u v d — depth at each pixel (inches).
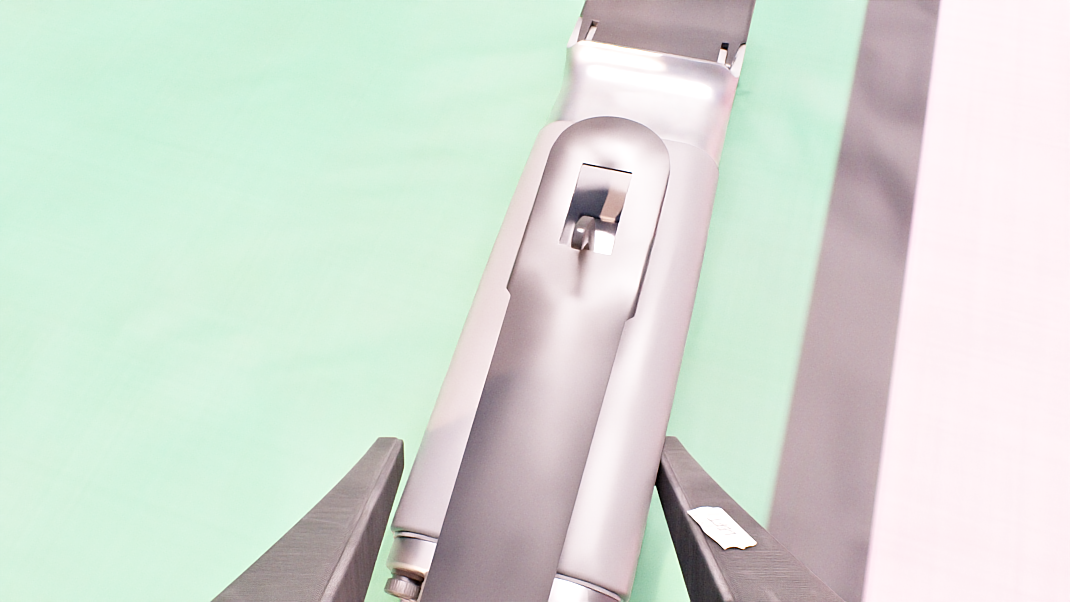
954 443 6.55
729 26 6.89
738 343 7.06
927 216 7.65
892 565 6.10
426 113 8.51
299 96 8.69
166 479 6.63
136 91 8.81
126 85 8.86
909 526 6.24
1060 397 6.72
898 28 8.89
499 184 8.01
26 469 6.72
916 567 6.09
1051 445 6.52
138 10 9.45
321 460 6.67
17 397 7.04
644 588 6.08
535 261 5.18
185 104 8.69
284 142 8.38
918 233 7.56
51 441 6.83
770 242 7.57
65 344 7.29
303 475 6.61
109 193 8.12
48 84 8.91
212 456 6.72
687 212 5.86
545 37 9.00
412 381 6.99
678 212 5.84
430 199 7.95
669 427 6.70
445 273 7.52
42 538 6.43
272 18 9.31
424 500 4.89
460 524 4.56
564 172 5.43
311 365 7.10
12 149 8.46
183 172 8.23
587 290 5.08
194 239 7.81
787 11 9.08
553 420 4.76
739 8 6.99
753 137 8.20
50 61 9.08
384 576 6.19
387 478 5.04
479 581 4.43
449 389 5.30
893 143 8.10
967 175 7.87
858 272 7.38
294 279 7.55
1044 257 7.39
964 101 8.34
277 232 7.82
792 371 6.92
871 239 7.55
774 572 3.79
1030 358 6.90
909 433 6.61
